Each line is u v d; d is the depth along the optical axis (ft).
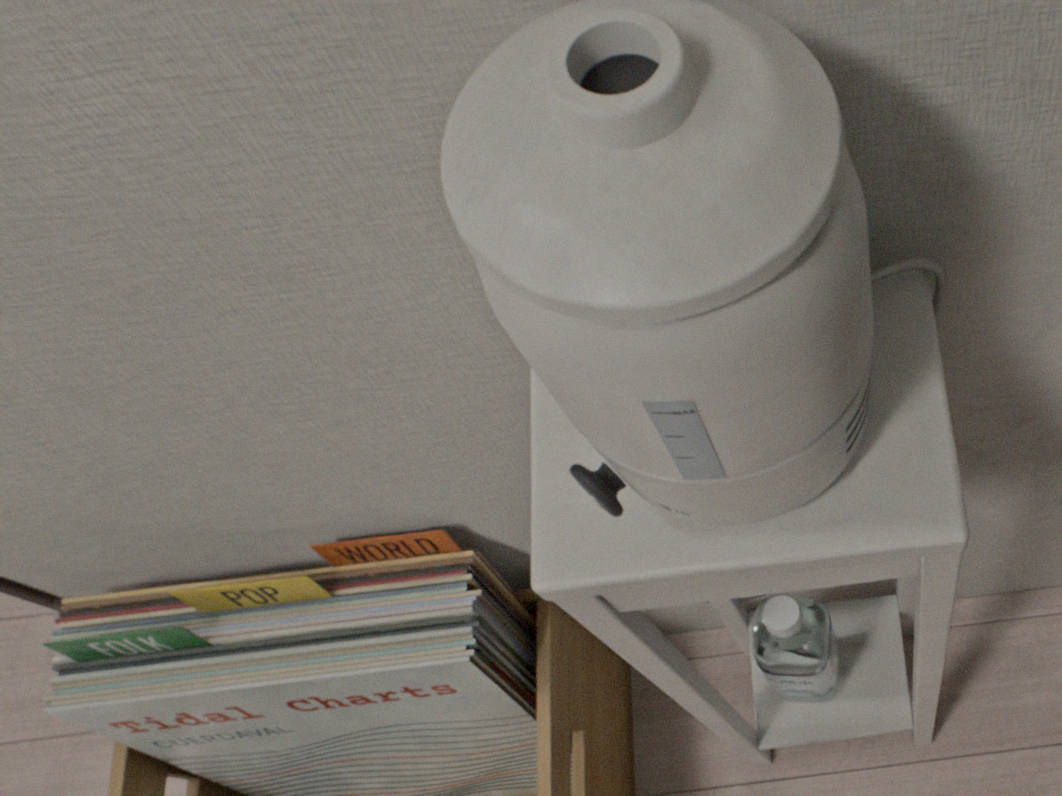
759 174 0.804
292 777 2.686
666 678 1.856
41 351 1.452
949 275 1.556
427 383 1.663
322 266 1.353
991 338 1.753
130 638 2.101
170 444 1.746
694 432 0.979
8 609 3.327
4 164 1.122
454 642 2.179
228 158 1.154
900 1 1.066
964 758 3.140
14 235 1.227
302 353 1.538
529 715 2.497
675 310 0.811
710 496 1.150
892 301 1.421
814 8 1.060
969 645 3.261
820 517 1.312
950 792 3.106
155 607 2.209
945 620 1.707
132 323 1.417
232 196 1.211
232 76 1.050
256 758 2.529
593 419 0.998
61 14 0.960
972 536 2.744
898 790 3.109
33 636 3.296
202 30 0.995
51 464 1.760
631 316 0.811
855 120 1.221
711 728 2.408
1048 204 1.421
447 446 1.879
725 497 1.157
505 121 0.810
